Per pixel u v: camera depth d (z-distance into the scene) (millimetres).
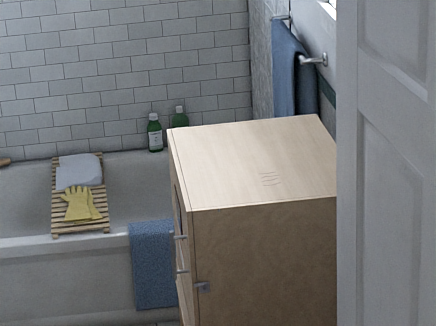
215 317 2253
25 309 3528
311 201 2142
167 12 3882
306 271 2213
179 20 3897
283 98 2882
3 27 3881
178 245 2613
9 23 3876
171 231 2215
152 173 4059
